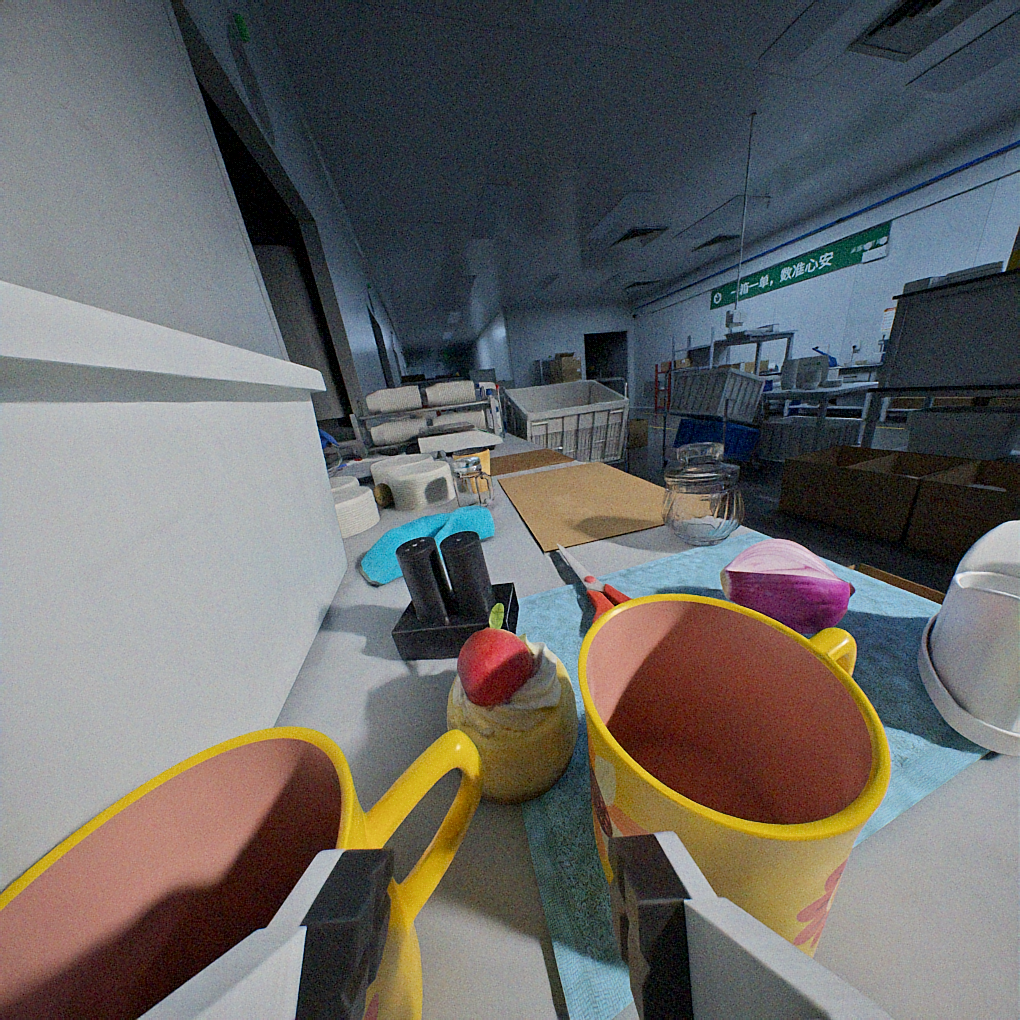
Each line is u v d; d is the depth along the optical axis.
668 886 0.058
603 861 0.128
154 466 0.153
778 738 0.133
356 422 1.260
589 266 6.311
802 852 0.073
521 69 2.255
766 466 3.177
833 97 2.841
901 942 0.116
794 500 2.145
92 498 0.124
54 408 0.115
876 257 4.546
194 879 0.109
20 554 0.101
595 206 4.154
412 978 0.107
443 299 7.290
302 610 0.286
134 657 0.132
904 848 0.138
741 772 0.155
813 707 0.114
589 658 0.127
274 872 0.125
